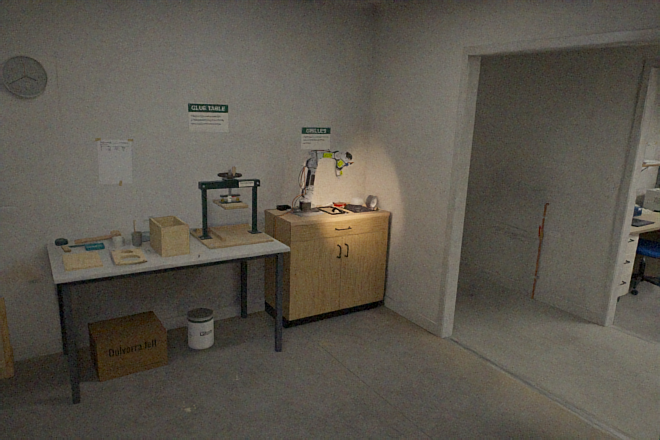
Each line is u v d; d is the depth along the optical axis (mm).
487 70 4919
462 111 3406
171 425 2677
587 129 4110
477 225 5217
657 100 5331
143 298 3623
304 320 3957
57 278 2607
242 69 3640
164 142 3458
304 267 3766
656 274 5274
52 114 3063
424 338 3797
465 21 3326
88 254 2968
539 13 2859
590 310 4225
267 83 3767
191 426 2675
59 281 2606
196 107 3517
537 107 4486
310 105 4004
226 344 3583
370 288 4172
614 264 4011
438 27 3540
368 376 3235
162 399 2903
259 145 3844
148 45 3267
